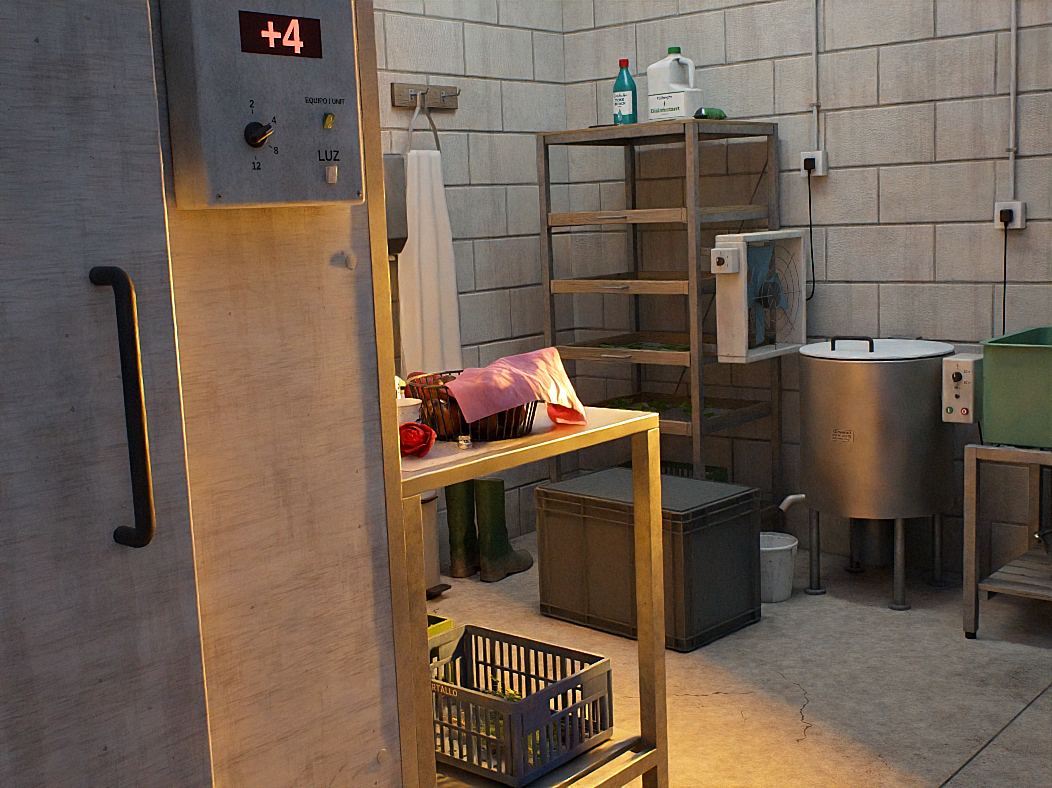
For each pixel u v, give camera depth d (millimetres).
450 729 2447
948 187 4195
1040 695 3294
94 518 1441
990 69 4054
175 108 1552
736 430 4857
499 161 4872
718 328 4223
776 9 4505
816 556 4188
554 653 2634
